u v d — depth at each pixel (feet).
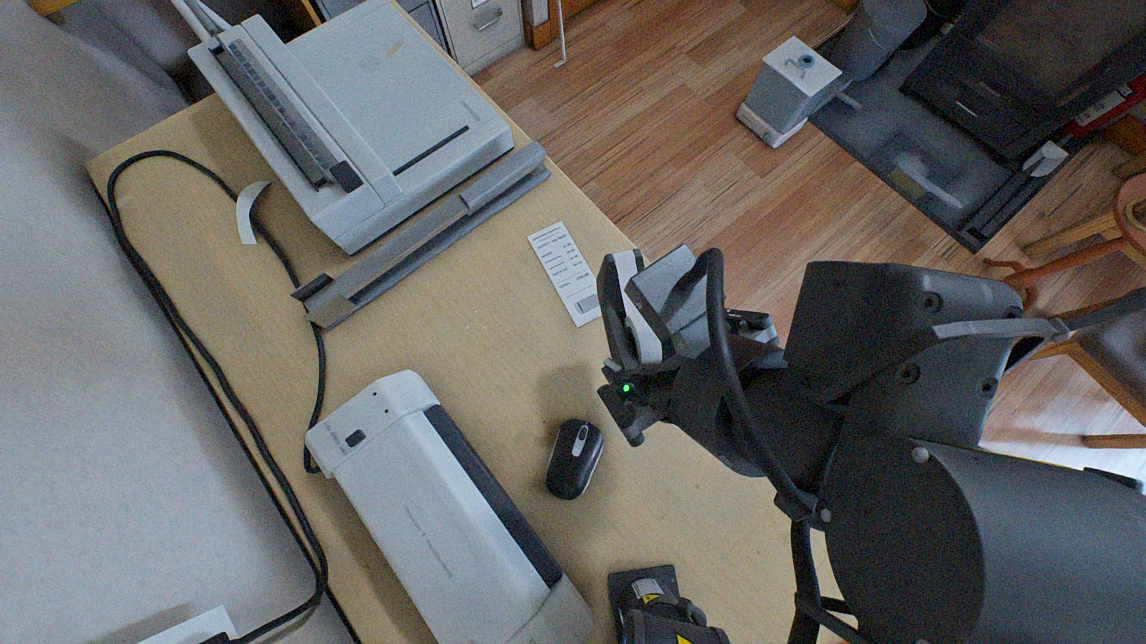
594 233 1.954
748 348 0.726
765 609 1.504
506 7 5.562
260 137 1.712
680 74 6.045
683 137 5.716
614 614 1.474
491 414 1.706
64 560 0.949
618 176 5.526
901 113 5.797
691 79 6.018
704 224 5.316
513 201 2.004
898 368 0.439
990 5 4.582
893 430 0.446
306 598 1.475
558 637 1.280
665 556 1.554
